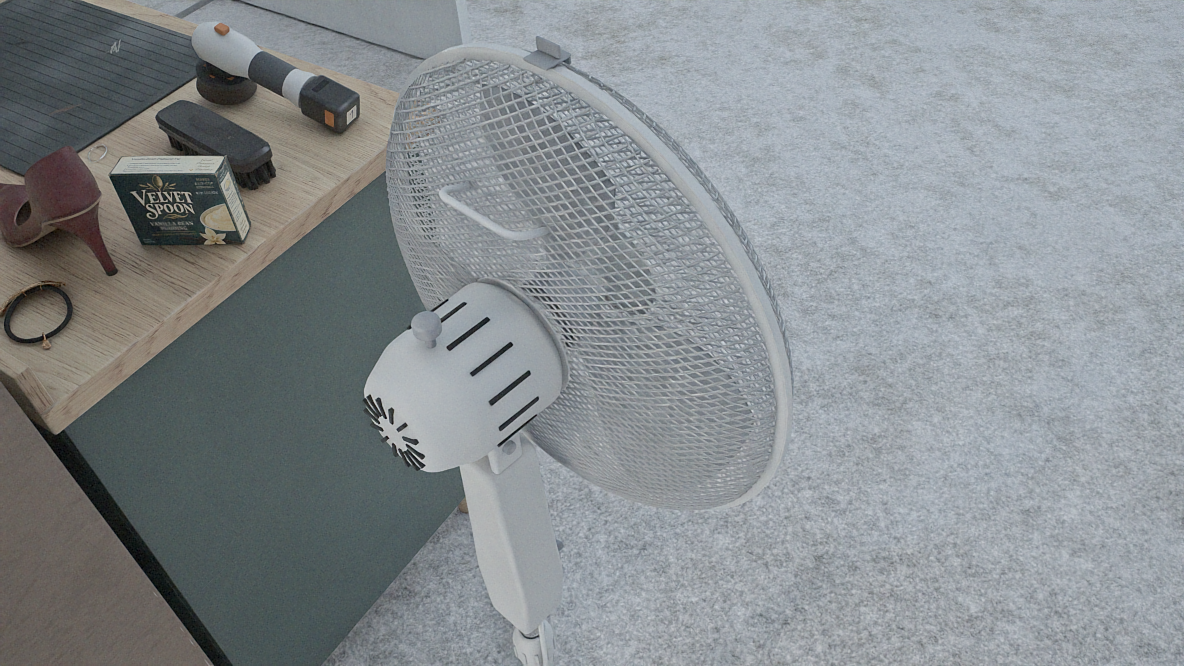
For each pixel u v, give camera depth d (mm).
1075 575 1555
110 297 951
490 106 732
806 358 1910
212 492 1091
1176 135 2341
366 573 1436
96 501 1033
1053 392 1816
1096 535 1603
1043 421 1771
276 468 1171
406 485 1442
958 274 2050
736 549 1623
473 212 665
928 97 2512
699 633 1522
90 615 914
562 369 757
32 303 951
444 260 799
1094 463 1701
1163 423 1752
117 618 946
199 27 1131
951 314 1970
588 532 1662
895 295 2017
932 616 1520
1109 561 1569
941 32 2732
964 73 2581
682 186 618
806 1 2898
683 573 1597
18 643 854
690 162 631
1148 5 2770
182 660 1051
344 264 1141
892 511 1657
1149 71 2538
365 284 1188
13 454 781
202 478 1069
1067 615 1509
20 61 1282
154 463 1001
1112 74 2538
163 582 1127
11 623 840
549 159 644
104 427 930
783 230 2180
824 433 1780
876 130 2424
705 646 1507
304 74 1114
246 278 996
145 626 983
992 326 1941
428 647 1532
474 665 1507
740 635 1516
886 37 2730
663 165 619
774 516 1663
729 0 2928
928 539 1615
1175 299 1964
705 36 2789
